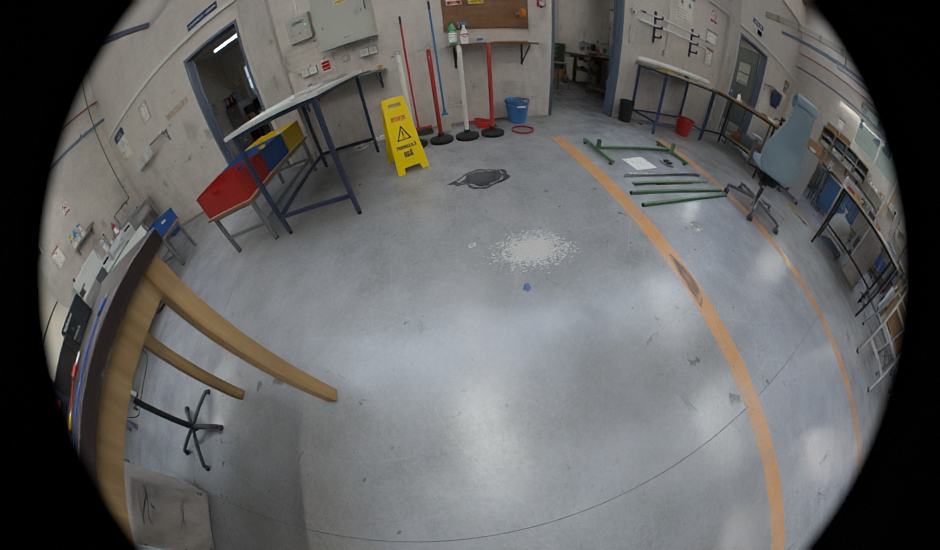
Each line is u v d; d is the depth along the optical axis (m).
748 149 2.154
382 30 1.645
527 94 2.451
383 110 1.548
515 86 2.362
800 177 1.265
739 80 2.909
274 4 0.996
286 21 1.186
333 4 1.188
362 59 1.833
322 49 1.511
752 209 1.252
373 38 1.688
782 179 0.901
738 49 1.449
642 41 1.839
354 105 2.200
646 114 2.692
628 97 2.497
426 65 2.043
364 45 1.722
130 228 1.273
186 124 1.433
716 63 1.816
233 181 1.092
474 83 2.285
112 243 0.988
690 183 1.624
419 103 2.363
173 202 2.040
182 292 0.290
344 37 1.491
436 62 1.923
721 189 1.552
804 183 1.232
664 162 1.858
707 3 1.051
